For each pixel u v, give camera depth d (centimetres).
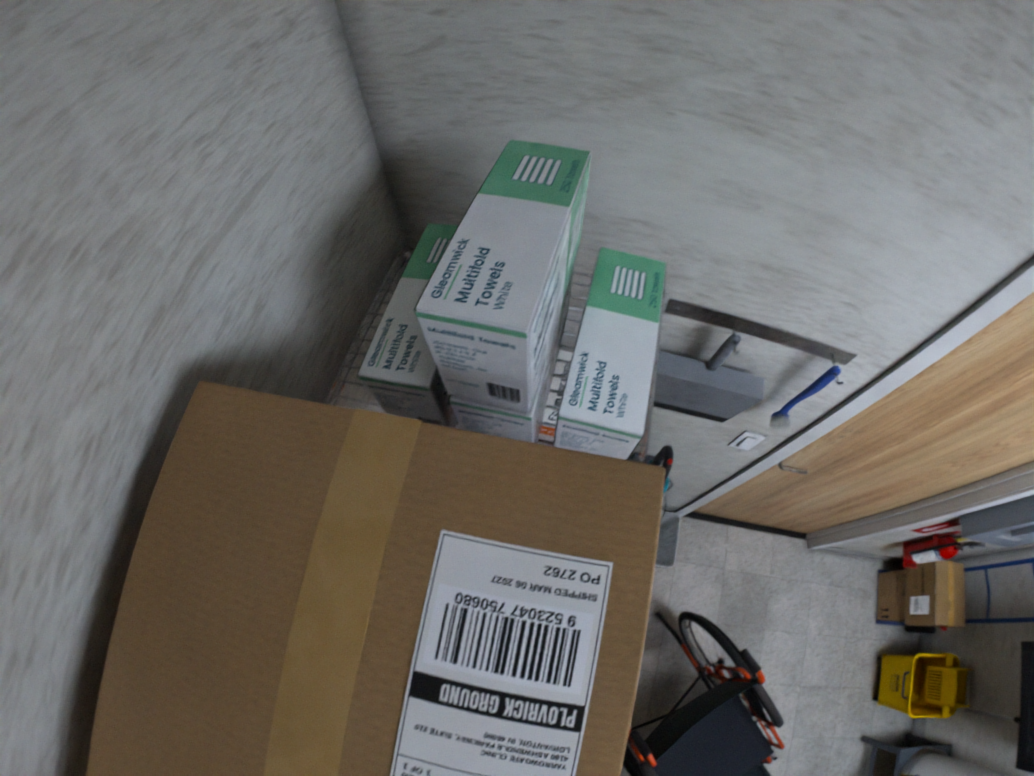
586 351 41.2
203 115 23.0
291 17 26.1
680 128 39.7
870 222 41.6
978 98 22.8
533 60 35.6
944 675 150.0
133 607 19.9
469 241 29.6
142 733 16.9
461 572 22.0
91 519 22.1
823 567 211.0
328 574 21.6
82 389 20.2
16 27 8.1
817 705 181.7
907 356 60.6
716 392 79.7
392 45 35.1
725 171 43.2
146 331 24.9
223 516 22.6
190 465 23.7
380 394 43.3
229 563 21.5
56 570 19.0
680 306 68.9
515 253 29.1
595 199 52.8
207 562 21.4
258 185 32.1
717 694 127.1
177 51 18.1
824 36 25.0
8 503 15.3
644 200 50.9
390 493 23.5
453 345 30.4
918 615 163.9
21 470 16.2
